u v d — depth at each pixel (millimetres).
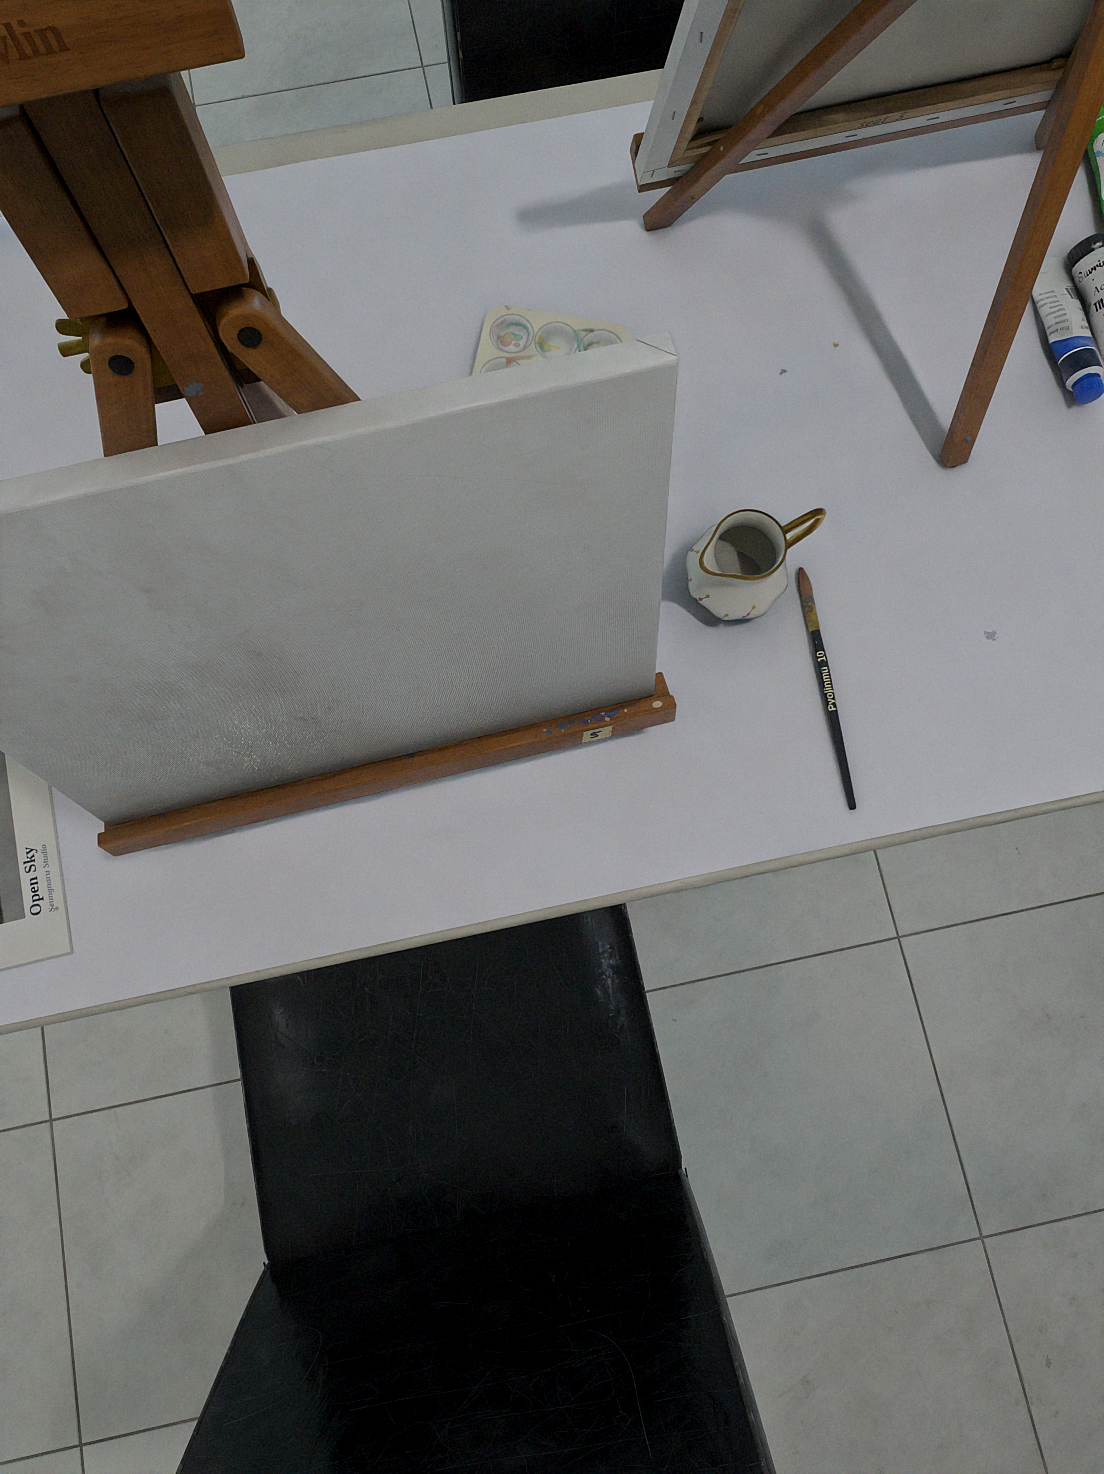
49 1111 1385
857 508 776
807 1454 1291
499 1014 949
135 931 708
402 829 723
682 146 720
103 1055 1400
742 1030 1406
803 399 796
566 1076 935
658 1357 655
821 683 740
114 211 310
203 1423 688
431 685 587
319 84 1757
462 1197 912
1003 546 769
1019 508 777
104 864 718
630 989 954
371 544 456
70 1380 1311
